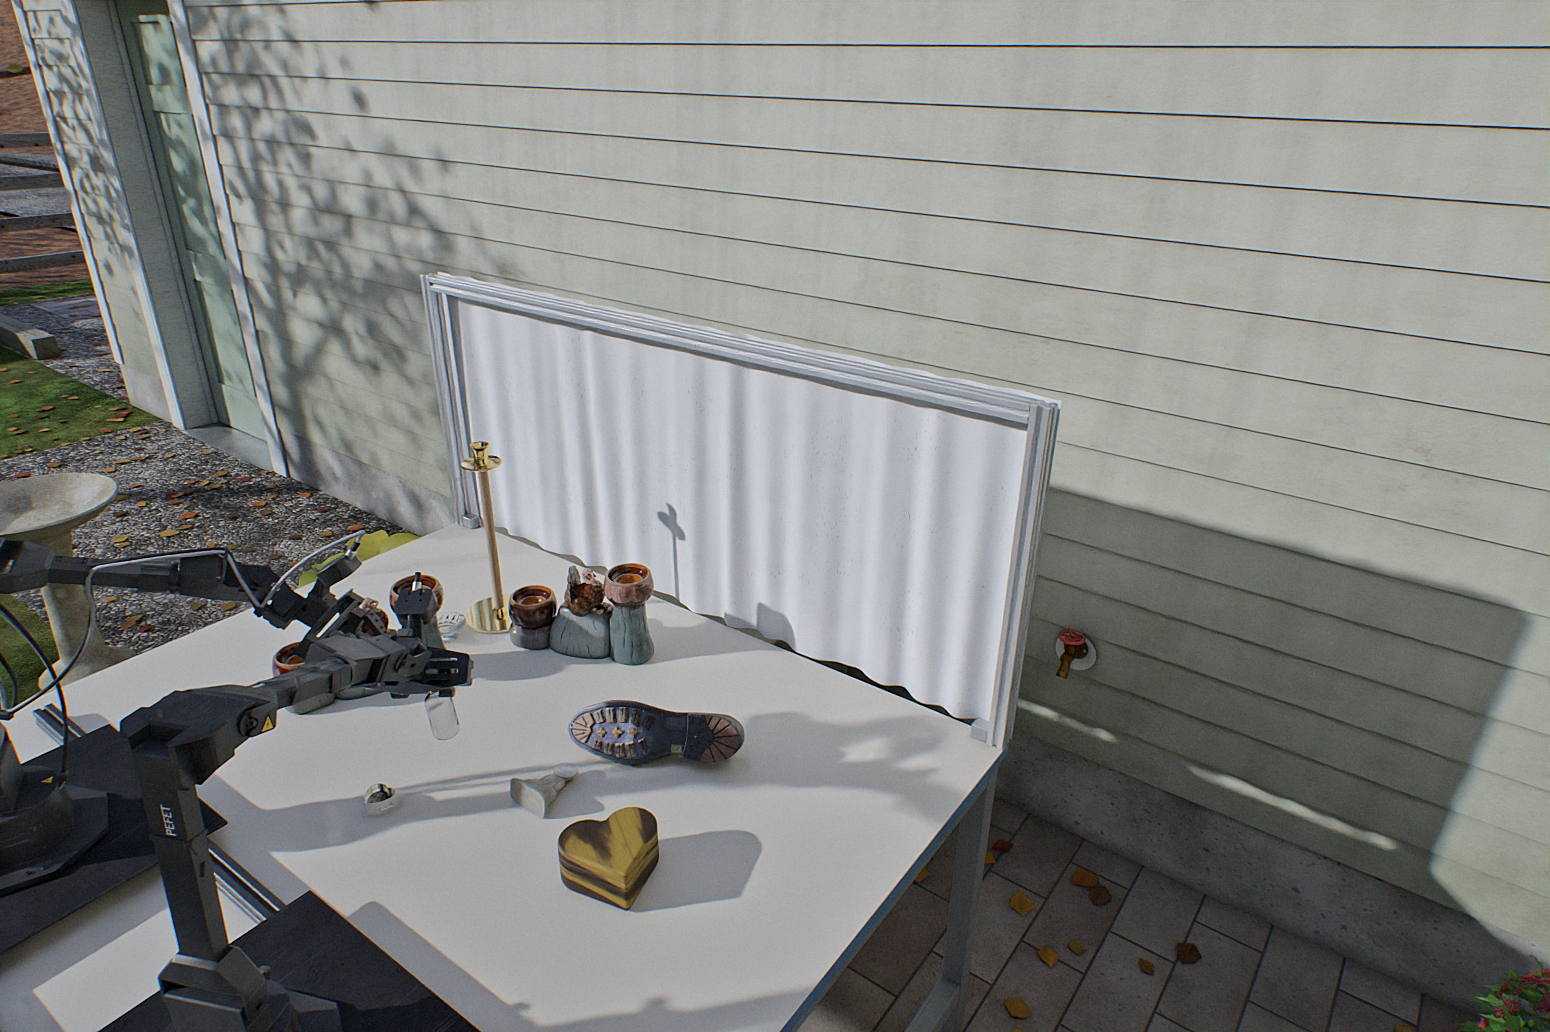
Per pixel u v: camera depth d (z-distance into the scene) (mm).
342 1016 1126
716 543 1934
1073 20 1868
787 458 1752
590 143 2724
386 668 1207
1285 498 1932
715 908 1320
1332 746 2039
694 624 1976
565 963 1237
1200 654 2146
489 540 1915
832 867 1389
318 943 1217
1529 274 1586
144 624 3388
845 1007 2056
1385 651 1915
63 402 5484
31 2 4502
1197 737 2218
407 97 3130
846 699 1752
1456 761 1907
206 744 895
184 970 972
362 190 3451
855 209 2293
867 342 2391
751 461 1812
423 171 3208
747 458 1815
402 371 3681
